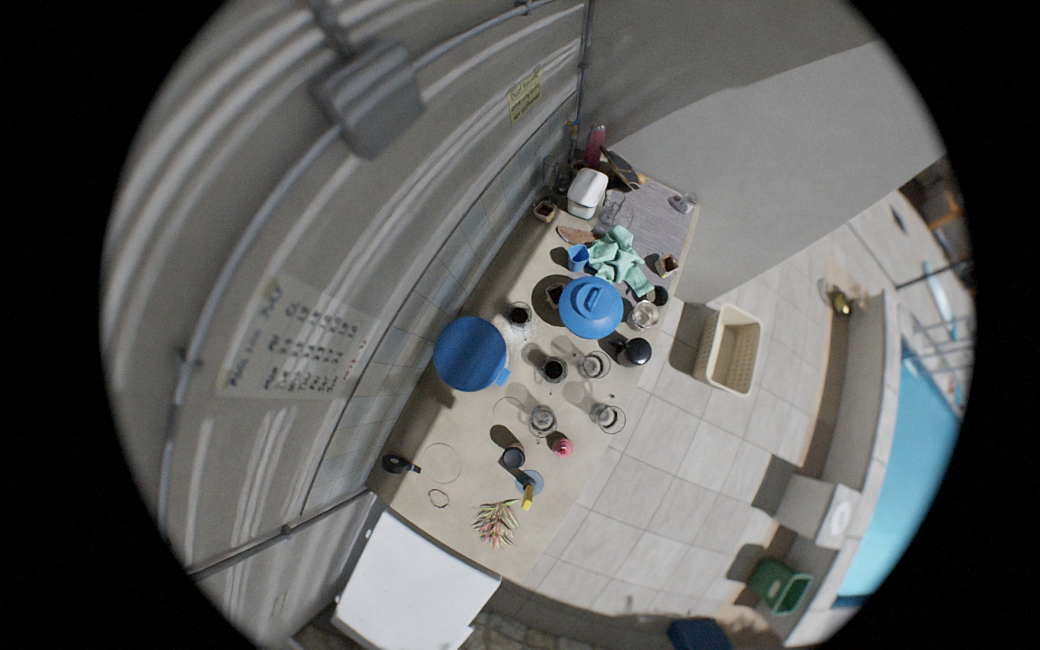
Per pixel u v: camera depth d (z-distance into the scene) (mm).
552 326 844
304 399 370
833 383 1543
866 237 2002
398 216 424
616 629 1098
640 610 1145
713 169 810
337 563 667
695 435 1527
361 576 618
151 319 102
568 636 1096
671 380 1640
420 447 741
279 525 341
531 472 716
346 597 575
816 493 1052
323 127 216
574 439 745
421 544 681
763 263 1034
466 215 620
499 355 654
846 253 1921
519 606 1197
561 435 750
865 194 446
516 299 872
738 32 361
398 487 700
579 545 1345
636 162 995
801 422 1481
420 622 567
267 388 281
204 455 175
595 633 1096
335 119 205
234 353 215
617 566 1282
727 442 1496
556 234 938
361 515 768
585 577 1266
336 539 619
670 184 999
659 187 999
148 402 100
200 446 170
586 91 795
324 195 270
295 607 401
